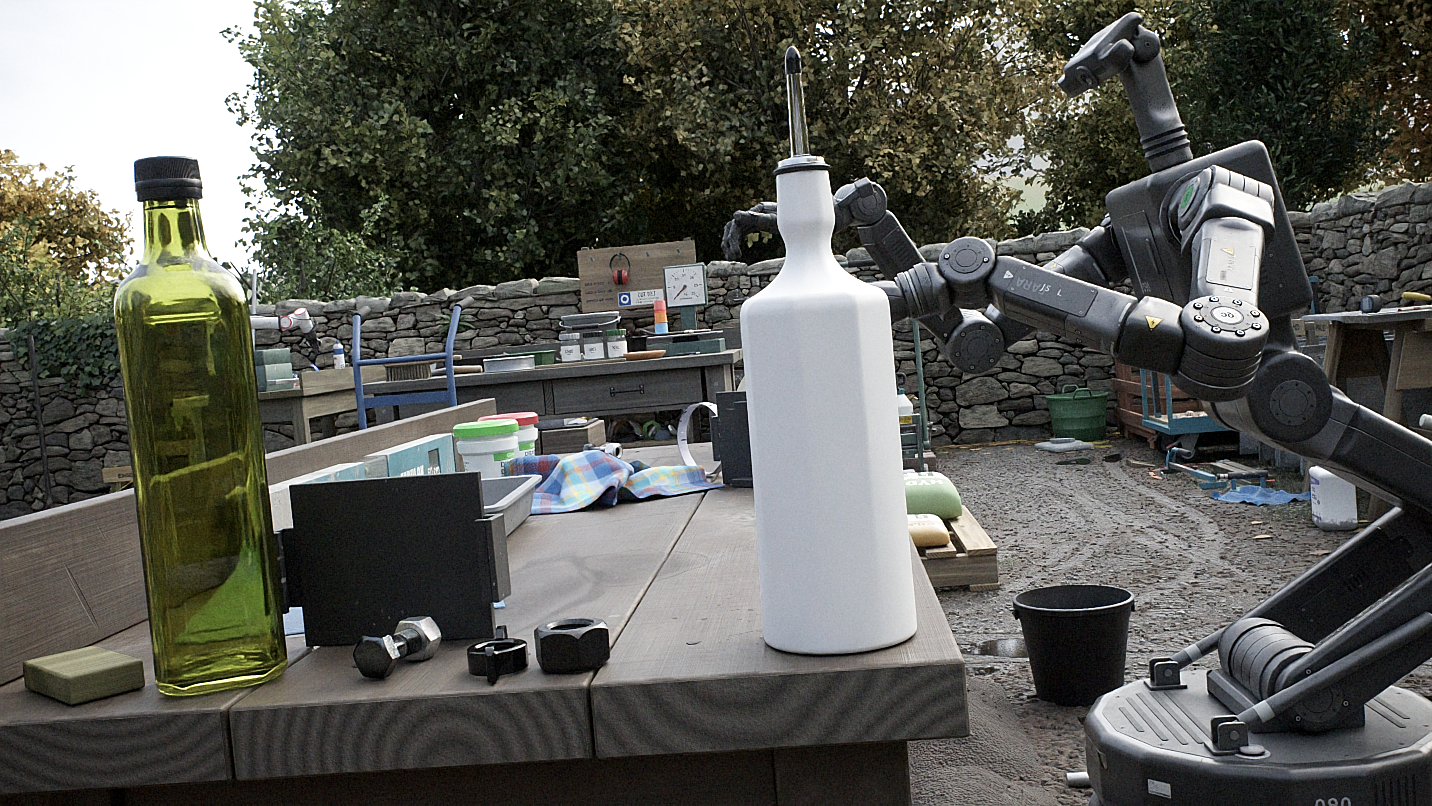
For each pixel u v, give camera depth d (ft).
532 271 111.351
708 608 2.659
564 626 2.331
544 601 2.882
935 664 2.124
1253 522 17.267
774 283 2.255
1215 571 14.662
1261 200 5.629
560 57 104.443
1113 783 6.464
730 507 4.079
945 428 30.144
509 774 2.354
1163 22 114.004
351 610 2.602
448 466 5.259
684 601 2.746
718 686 2.151
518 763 2.194
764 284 30.314
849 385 2.180
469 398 16.342
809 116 104.588
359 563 2.592
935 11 106.552
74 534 2.793
